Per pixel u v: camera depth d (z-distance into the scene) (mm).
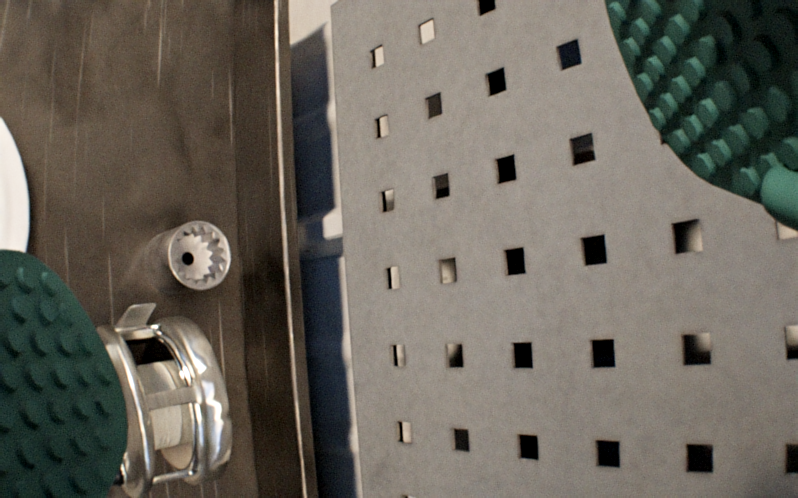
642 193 214
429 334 292
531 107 251
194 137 421
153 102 404
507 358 258
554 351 241
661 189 208
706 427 192
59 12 363
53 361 62
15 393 53
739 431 182
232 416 412
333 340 447
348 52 344
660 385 206
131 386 284
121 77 390
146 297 385
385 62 320
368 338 325
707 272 195
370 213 326
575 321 234
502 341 260
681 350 201
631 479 212
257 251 413
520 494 250
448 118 286
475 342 271
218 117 435
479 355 269
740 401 183
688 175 201
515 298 256
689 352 254
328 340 451
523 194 254
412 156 303
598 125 228
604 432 222
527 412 249
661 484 202
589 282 230
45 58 355
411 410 300
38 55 352
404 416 304
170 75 414
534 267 249
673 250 205
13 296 60
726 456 185
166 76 412
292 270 390
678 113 63
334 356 444
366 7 333
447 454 282
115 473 63
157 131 404
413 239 302
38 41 352
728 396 187
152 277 378
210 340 410
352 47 341
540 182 248
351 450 429
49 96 355
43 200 347
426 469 291
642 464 209
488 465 263
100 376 70
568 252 237
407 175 306
